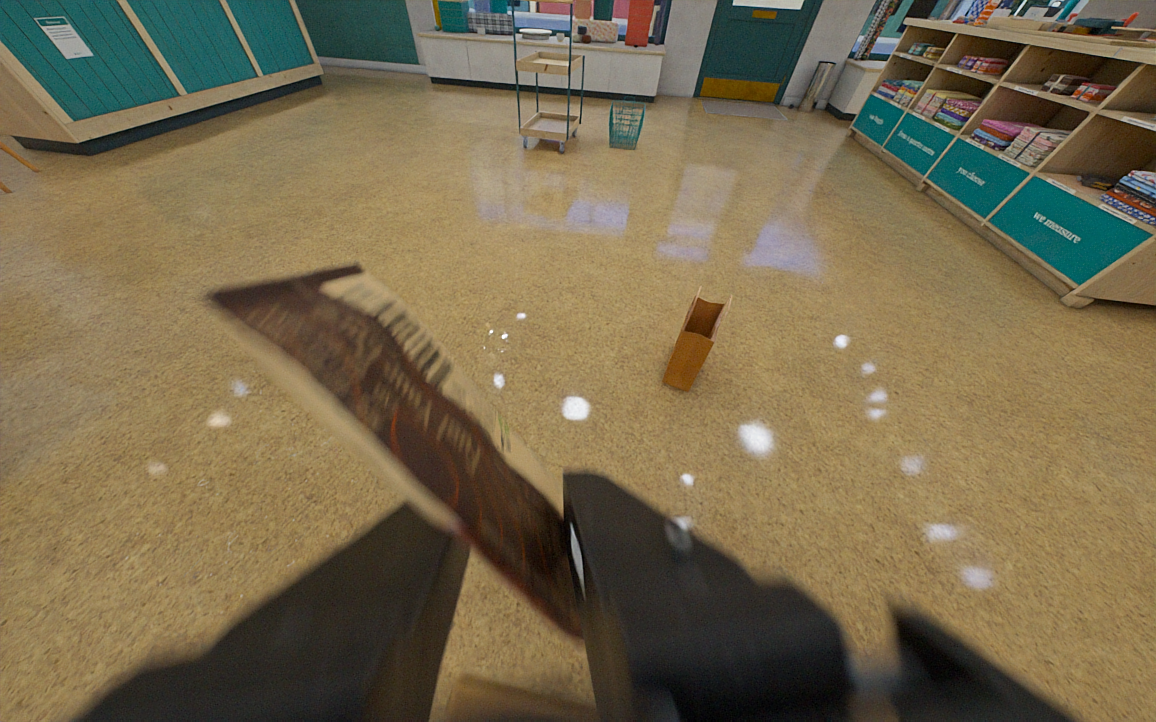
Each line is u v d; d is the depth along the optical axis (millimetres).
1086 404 1278
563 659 740
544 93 4311
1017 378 1353
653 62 3893
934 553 912
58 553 832
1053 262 1756
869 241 2058
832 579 862
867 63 3862
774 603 55
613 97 4227
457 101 3871
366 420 80
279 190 2192
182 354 1262
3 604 764
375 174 2422
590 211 2173
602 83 4112
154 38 2643
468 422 109
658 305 1567
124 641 731
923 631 56
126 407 1106
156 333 1326
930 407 1239
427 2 4243
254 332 69
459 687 174
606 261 1795
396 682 51
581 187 2417
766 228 2116
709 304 1178
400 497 953
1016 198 1960
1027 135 1966
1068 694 736
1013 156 2021
